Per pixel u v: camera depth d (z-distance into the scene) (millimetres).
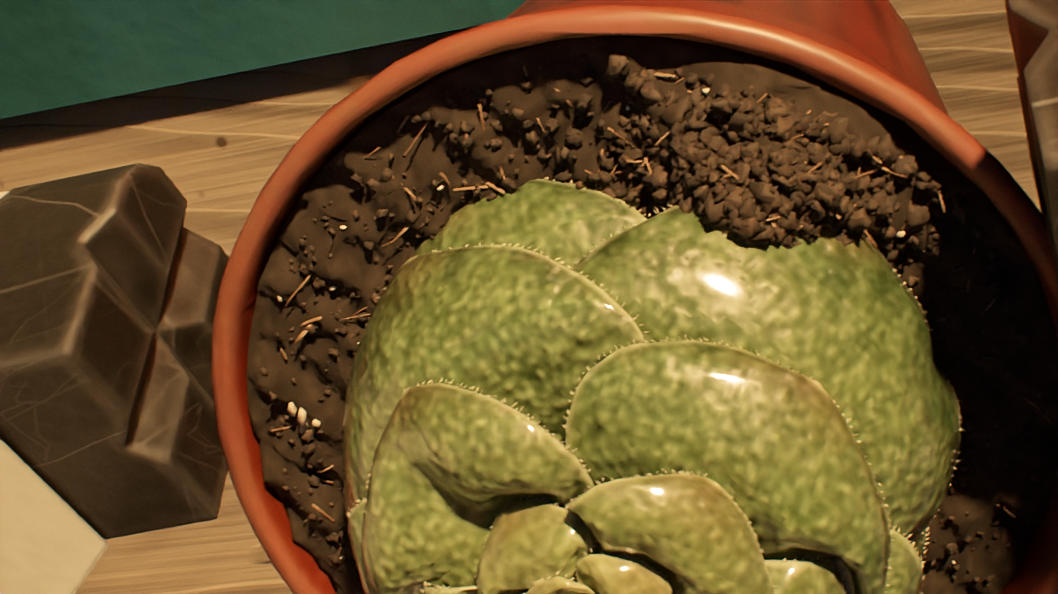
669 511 77
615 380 80
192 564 177
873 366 83
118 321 92
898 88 82
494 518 85
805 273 83
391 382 87
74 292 90
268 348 99
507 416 79
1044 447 94
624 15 83
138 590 180
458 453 80
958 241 88
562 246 88
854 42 100
